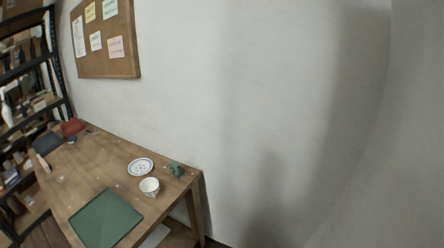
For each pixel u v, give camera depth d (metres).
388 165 0.269
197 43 0.594
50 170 0.831
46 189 0.714
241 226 0.998
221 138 0.751
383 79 0.327
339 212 0.513
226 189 0.893
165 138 0.943
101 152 1.028
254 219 0.904
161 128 0.921
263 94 0.570
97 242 0.518
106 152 1.028
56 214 0.592
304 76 0.471
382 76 0.325
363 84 0.375
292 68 0.479
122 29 0.689
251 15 0.457
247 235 1.019
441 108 0.091
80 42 0.927
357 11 0.283
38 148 1.068
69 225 0.559
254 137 0.667
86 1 0.715
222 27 0.521
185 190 0.793
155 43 0.681
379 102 0.363
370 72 0.346
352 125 0.448
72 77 1.300
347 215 0.430
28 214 1.204
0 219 0.720
